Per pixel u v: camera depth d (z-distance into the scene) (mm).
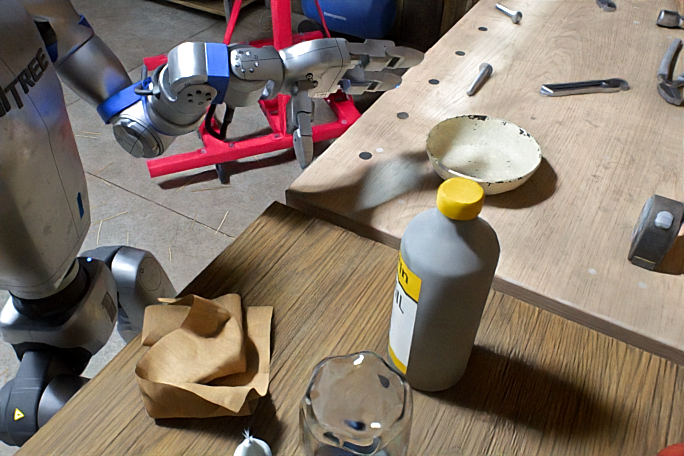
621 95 901
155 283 886
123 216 1960
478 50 1007
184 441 470
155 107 617
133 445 466
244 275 605
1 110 503
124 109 658
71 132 639
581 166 760
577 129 826
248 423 482
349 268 616
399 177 735
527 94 897
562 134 816
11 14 543
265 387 504
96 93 646
